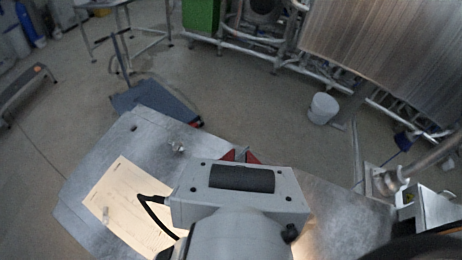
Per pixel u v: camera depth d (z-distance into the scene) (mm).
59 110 1588
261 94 2116
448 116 321
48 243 840
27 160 1165
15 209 871
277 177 200
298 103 2119
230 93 2053
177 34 2868
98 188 456
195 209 153
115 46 1273
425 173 1741
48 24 2440
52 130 1423
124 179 489
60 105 1632
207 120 1771
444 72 262
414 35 258
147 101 1590
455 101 282
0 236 676
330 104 1940
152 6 3897
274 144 1703
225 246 91
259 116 1894
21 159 1148
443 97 301
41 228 883
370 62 364
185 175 186
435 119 355
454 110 298
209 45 2709
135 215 435
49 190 1082
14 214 843
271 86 2242
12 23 1759
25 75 1482
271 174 178
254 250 89
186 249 100
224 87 2104
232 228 103
